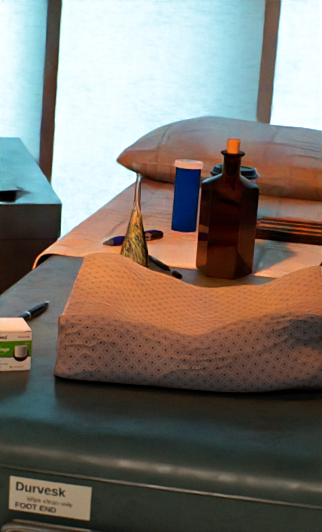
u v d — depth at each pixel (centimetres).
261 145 243.6
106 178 310.8
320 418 110.1
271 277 169.1
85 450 100.9
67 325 115.1
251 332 114.8
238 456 100.2
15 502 102.0
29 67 307.5
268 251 186.9
